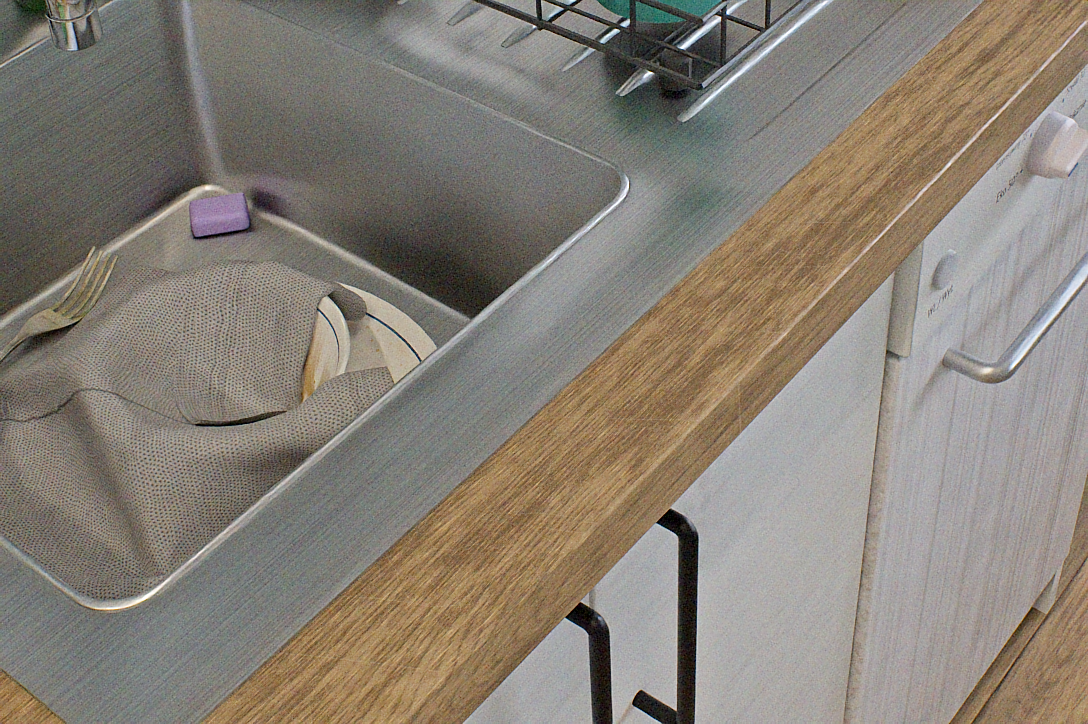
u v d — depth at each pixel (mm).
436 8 1033
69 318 1057
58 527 904
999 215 1078
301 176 1088
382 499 720
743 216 857
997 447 1303
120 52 1063
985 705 1677
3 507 907
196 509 872
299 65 1030
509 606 676
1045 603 1751
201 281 969
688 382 770
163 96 1105
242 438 869
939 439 1170
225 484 875
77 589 855
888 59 961
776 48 985
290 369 957
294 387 959
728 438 785
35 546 885
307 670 656
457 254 1021
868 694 1273
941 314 1057
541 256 970
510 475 731
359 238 1080
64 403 932
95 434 890
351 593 684
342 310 985
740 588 989
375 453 741
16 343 1027
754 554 986
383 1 1042
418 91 968
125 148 1094
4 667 659
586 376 776
